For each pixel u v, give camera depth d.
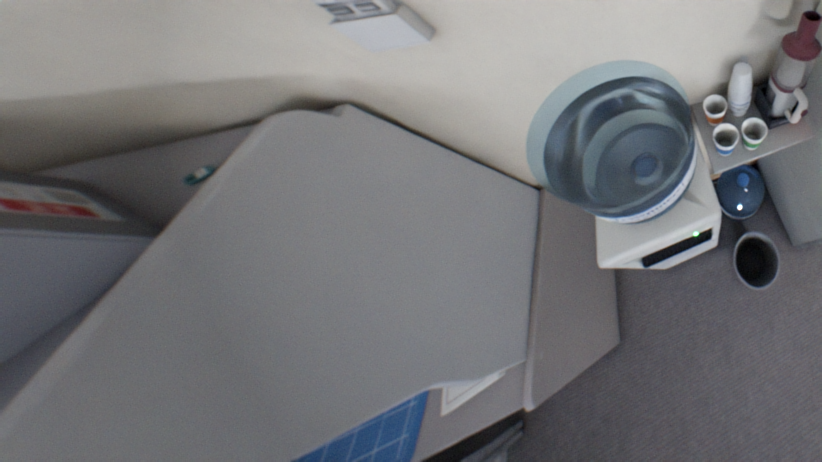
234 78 0.352
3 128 0.308
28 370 0.227
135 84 0.321
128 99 0.329
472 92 0.506
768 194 1.534
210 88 0.351
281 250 0.308
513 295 0.634
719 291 1.237
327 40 0.358
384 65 0.409
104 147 0.358
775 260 1.148
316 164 0.357
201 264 0.258
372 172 0.418
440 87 0.473
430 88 0.467
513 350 0.591
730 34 0.652
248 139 0.313
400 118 0.492
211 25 0.306
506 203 0.695
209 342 0.251
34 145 0.329
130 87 0.321
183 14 0.291
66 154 0.348
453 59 0.442
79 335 0.205
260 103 0.386
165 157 0.348
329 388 0.316
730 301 1.215
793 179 1.124
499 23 0.425
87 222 0.261
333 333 0.331
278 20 0.324
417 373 0.405
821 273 1.297
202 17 0.298
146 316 0.227
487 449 0.811
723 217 1.445
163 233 0.250
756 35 0.693
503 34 0.441
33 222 0.235
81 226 0.252
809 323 1.176
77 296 0.249
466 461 0.835
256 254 0.290
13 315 0.228
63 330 0.243
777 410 1.011
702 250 1.202
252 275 0.284
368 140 0.425
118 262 0.262
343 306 0.346
